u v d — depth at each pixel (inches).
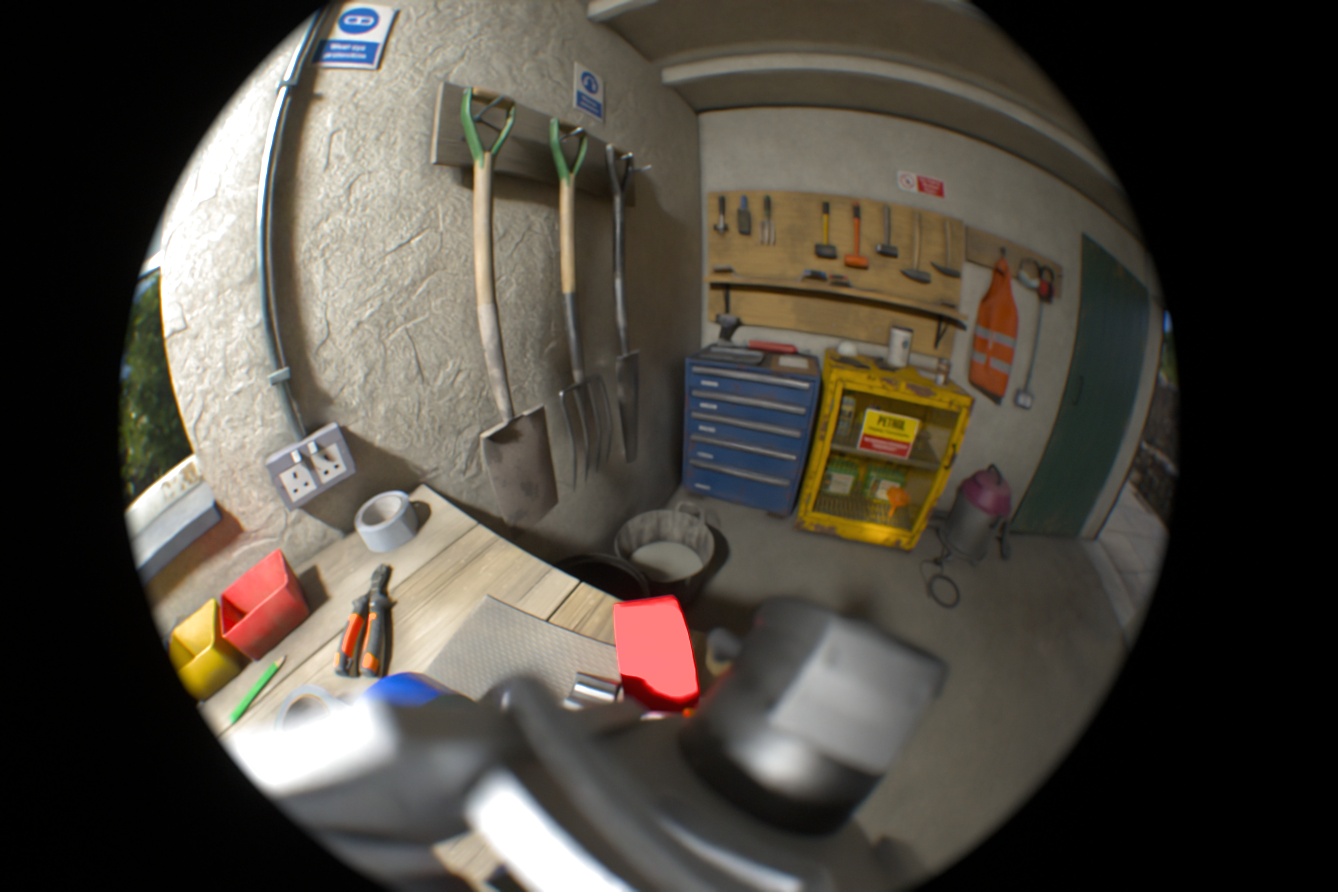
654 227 46.27
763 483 64.24
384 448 17.98
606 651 10.82
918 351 51.84
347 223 11.35
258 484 9.00
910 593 42.42
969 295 41.44
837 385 48.42
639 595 36.38
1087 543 26.77
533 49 15.57
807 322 62.19
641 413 54.75
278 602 6.86
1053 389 33.67
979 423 49.20
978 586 37.50
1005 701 14.63
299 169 6.39
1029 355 36.26
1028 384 38.36
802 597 47.43
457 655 9.71
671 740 1.99
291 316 9.96
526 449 26.91
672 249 53.64
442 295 19.98
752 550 59.18
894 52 14.23
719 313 70.78
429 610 11.56
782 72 28.10
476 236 18.58
